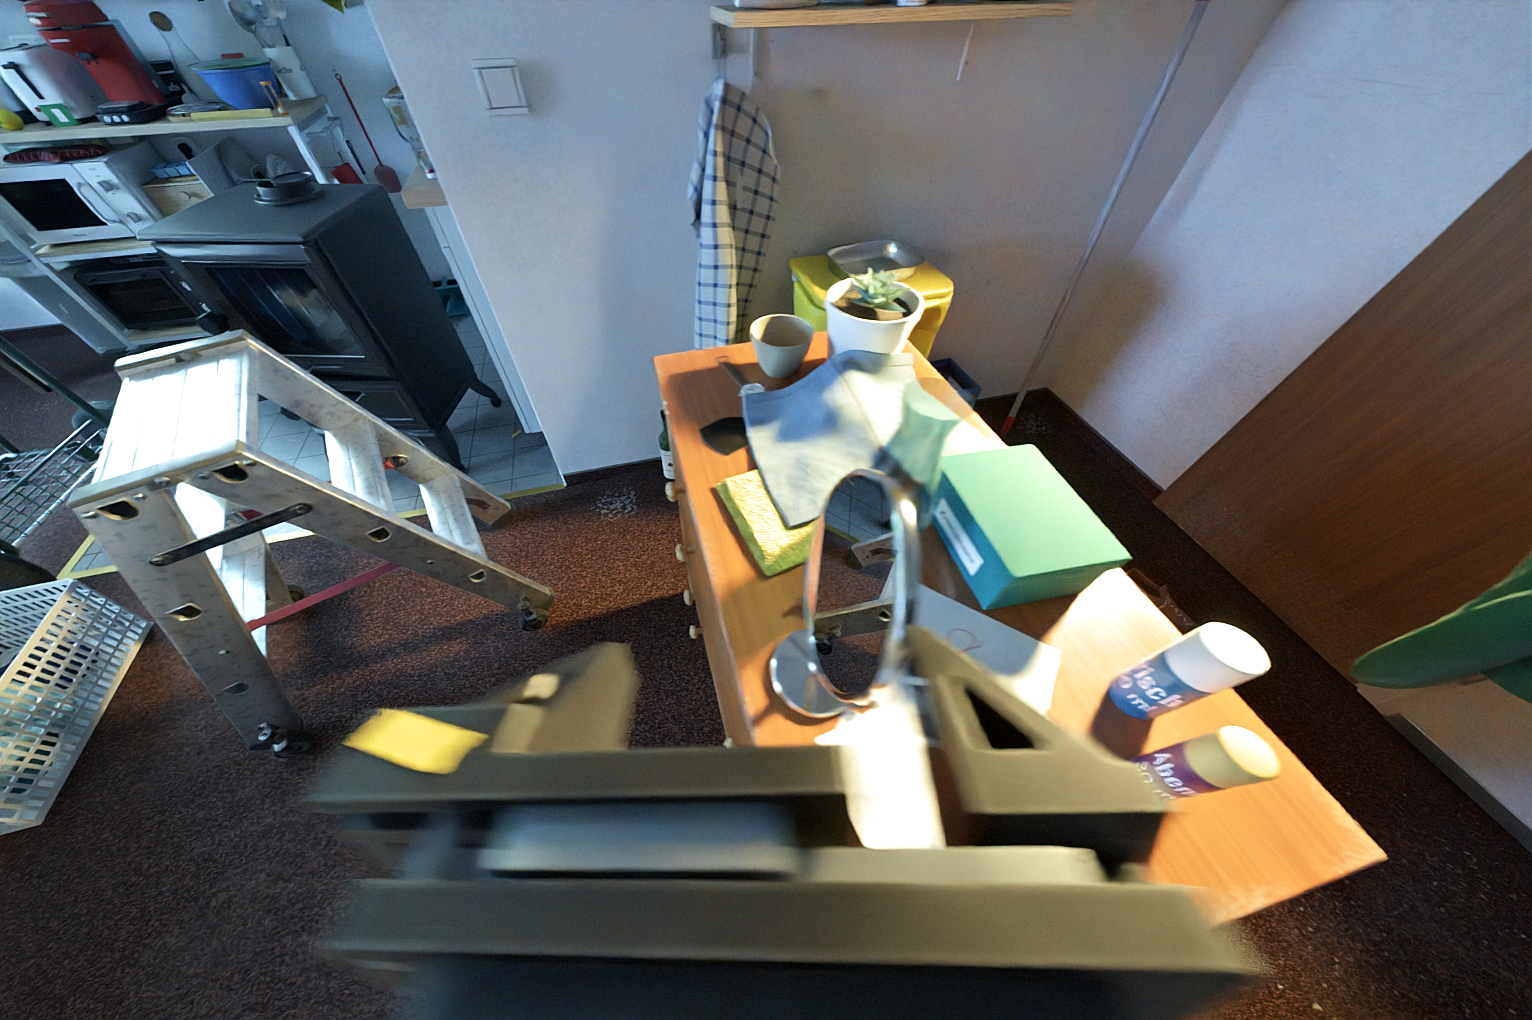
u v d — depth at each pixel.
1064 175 1.298
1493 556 0.962
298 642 1.324
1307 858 0.359
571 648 1.307
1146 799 0.079
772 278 1.311
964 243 1.377
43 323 2.341
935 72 1.046
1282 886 0.348
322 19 1.851
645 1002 0.051
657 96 0.959
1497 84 0.880
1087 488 1.678
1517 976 0.882
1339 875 0.353
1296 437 1.217
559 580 1.448
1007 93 1.113
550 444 1.549
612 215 1.098
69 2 1.491
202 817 1.058
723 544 0.551
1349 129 1.060
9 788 1.012
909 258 1.189
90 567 1.490
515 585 1.232
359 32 1.898
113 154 1.775
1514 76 0.862
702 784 0.066
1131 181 1.362
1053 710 0.429
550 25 0.849
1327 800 0.383
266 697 1.025
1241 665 0.339
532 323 1.239
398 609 1.388
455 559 1.065
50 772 1.114
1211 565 1.468
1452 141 0.937
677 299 1.288
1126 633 0.477
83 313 2.119
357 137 2.123
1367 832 1.026
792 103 1.024
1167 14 1.074
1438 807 1.055
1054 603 0.499
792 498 0.583
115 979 0.892
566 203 1.058
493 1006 0.053
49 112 1.603
